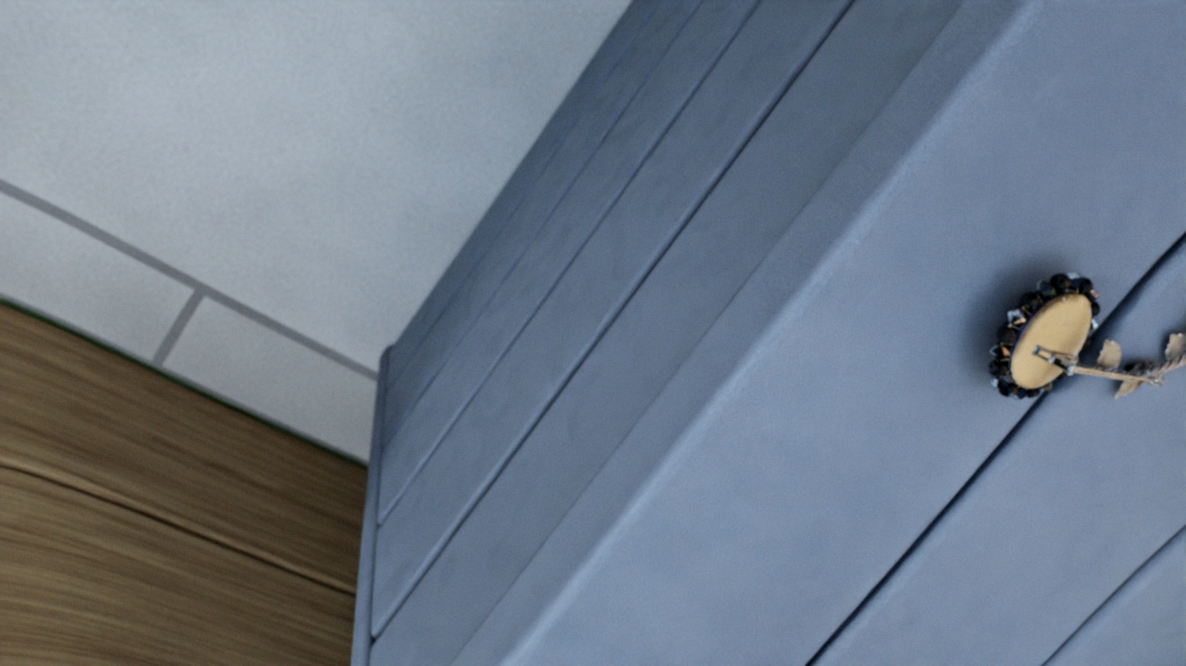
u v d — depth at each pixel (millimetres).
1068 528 268
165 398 678
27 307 659
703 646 242
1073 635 298
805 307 204
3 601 432
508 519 320
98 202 641
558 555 234
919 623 266
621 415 288
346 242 708
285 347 730
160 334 695
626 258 366
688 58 450
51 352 630
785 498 227
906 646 268
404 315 748
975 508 251
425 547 381
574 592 221
